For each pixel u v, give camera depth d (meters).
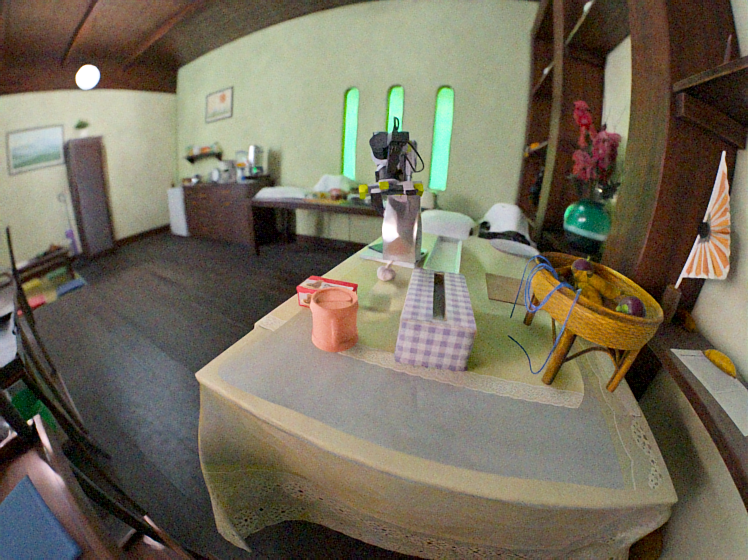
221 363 0.407
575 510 0.204
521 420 0.333
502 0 1.612
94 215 2.441
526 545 0.272
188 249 3.178
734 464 0.101
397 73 2.333
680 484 0.279
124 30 1.461
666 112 0.320
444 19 1.912
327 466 0.327
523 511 0.232
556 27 0.978
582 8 0.769
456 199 2.681
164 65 2.814
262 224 3.345
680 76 0.257
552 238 1.234
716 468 0.199
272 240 3.631
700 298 0.409
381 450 0.296
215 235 3.410
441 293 0.584
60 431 0.543
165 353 1.335
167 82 3.074
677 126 0.315
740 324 0.256
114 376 1.055
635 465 0.220
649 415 0.509
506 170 2.380
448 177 2.620
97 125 2.255
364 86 2.500
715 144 0.273
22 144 1.242
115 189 2.918
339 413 0.345
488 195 2.545
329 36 2.341
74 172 1.975
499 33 1.805
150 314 1.685
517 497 0.226
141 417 0.891
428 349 0.432
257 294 2.160
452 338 0.415
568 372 0.425
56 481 0.101
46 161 1.677
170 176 3.879
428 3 1.870
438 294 0.579
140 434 0.810
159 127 3.317
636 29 0.325
